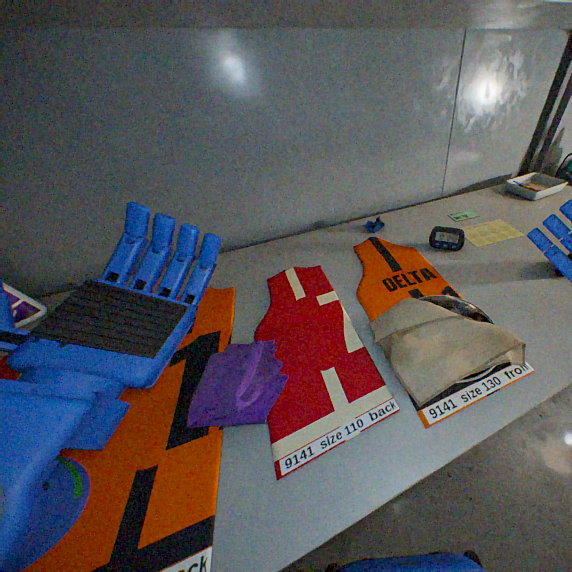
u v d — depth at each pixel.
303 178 0.566
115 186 0.437
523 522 0.830
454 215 0.673
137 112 0.391
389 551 0.791
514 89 0.649
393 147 0.611
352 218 0.695
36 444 0.122
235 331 0.399
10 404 0.123
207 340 0.385
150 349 0.195
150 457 0.269
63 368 0.166
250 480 0.253
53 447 0.125
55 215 0.428
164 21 0.289
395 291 0.453
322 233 0.628
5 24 0.268
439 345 0.325
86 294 0.189
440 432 0.279
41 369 0.154
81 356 0.173
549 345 0.359
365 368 0.340
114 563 0.211
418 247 0.564
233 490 0.247
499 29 0.538
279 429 0.285
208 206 0.520
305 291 0.462
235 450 0.273
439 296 0.391
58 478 0.146
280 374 0.334
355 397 0.310
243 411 0.290
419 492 0.898
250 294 0.464
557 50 0.629
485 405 0.300
